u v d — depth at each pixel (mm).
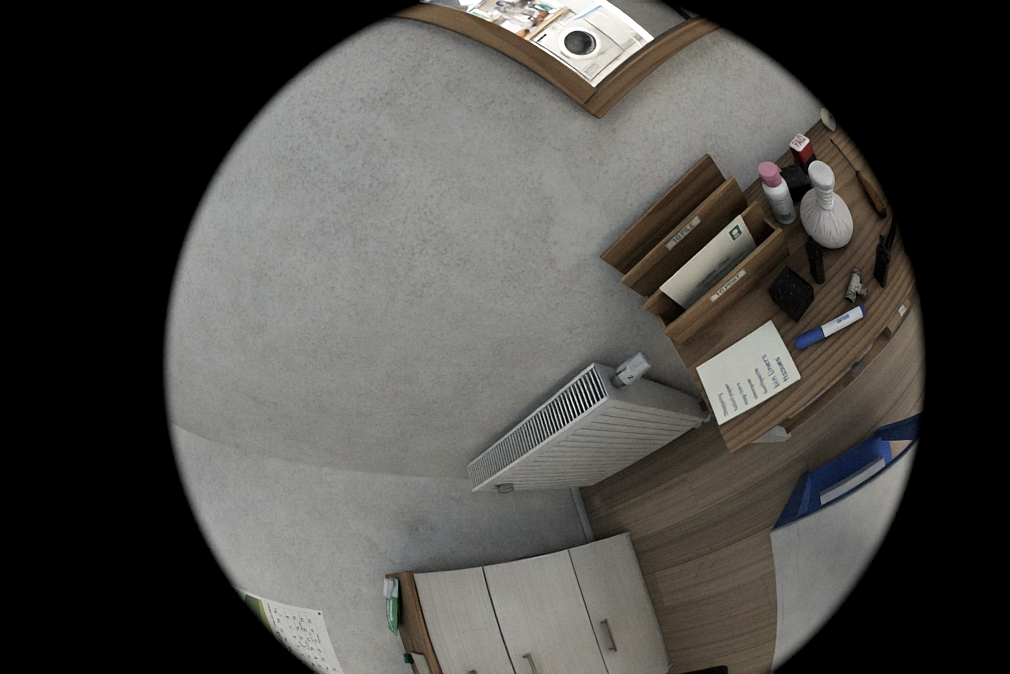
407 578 667
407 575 673
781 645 203
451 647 595
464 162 343
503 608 774
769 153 387
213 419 529
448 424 863
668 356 882
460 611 693
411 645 618
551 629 802
